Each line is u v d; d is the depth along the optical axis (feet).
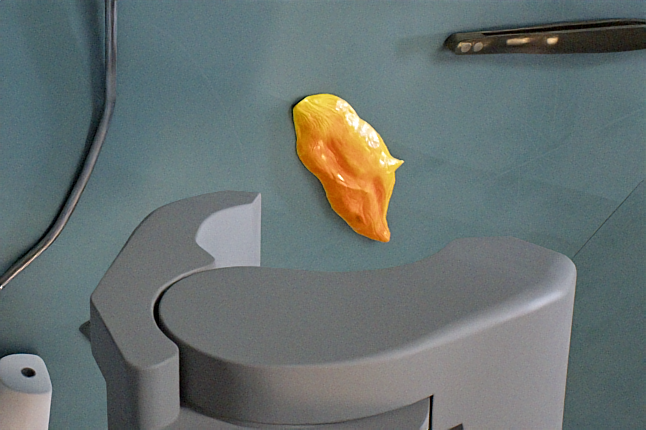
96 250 1.167
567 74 1.260
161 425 0.533
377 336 0.548
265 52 1.074
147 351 0.536
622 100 1.325
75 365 1.277
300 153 1.175
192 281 0.626
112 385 0.563
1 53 0.962
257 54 1.072
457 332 0.559
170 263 0.656
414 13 1.114
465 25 1.151
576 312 1.595
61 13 0.958
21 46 0.965
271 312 0.580
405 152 1.247
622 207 1.467
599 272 1.549
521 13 1.169
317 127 1.144
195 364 0.541
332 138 1.163
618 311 1.630
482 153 1.298
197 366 0.540
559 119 1.308
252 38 1.057
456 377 0.566
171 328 0.562
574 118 1.316
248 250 0.827
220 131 1.119
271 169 1.183
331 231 1.290
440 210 1.340
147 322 0.571
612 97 1.315
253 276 0.632
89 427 1.362
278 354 0.530
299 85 1.119
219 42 1.045
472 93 1.224
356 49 1.116
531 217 1.415
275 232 1.254
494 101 1.246
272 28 1.058
